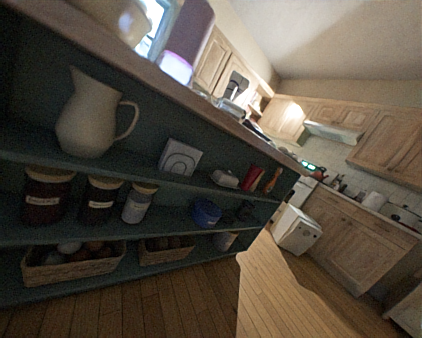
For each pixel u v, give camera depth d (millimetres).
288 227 1655
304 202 1986
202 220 746
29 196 359
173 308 679
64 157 341
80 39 235
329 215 1752
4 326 422
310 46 2229
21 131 346
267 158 1039
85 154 373
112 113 379
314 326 950
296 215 1634
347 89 2419
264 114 3227
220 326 703
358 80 2331
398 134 1658
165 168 544
